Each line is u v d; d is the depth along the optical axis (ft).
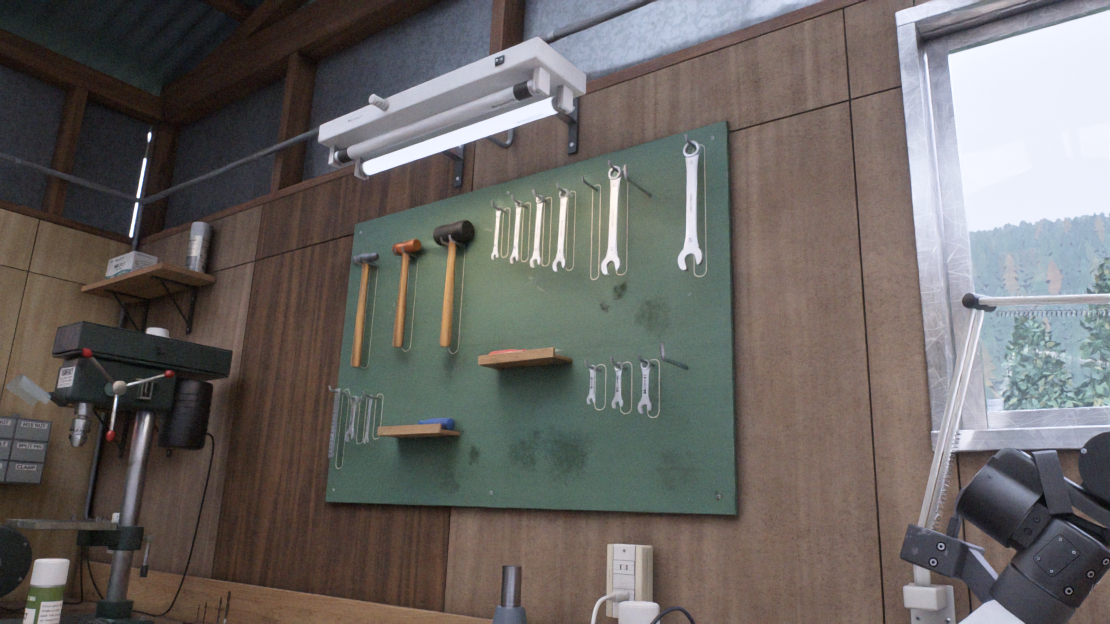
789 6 5.305
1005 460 2.166
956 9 4.317
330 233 7.367
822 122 4.663
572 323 5.367
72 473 8.822
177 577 7.458
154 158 10.139
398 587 5.830
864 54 4.603
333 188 7.507
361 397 6.494
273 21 9.320
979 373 4.021
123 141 10.041
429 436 5.886
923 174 4.213
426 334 6.203
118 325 9.393
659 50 5.887
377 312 6.622
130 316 9.042
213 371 7.297
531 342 5.545
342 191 7.408
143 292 8.920
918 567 3.636
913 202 4.211
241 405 7.597
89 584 8.425
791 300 4.524
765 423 4.448
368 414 6.246
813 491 4.204
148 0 9.285
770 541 4.278
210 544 7.374
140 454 6.843
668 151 5.221
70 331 6.539
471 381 5.801
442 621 5.419
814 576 4.100
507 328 5.709
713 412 4.600
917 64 4.370
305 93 8.556
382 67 7.978
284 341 7.414
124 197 9.604
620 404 4.861
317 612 6.188
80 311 9.108
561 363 5.339
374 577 6.001
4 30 8.820
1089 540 1.987
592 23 5.875
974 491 2.169
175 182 10.160
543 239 5.700
